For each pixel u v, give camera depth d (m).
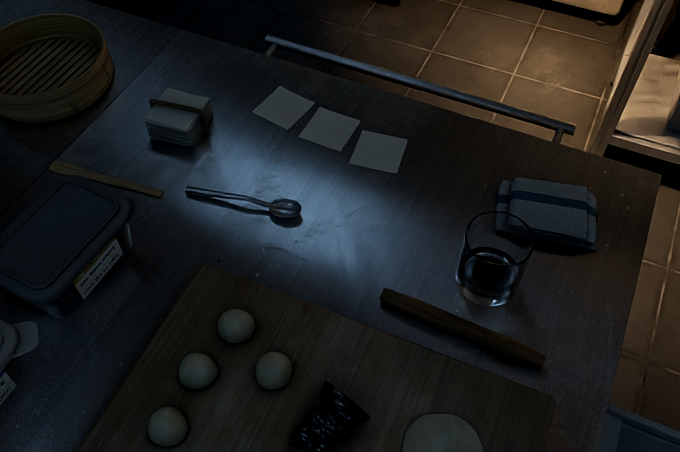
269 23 2.424
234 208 0.883
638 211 0.868
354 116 0.985
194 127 0.936
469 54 2.298
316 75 1.042
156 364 0.720
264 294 0.771
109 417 0.685
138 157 0.942
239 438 0.669
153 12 2.477
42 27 1.070
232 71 1.051
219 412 0.686
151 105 0.960
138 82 1.039
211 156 0.941
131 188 0.901
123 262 0.833
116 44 1.098
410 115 0.984
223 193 0.879
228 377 0.709
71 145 0.959
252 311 0.758
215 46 1.090
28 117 0.972
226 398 0.695
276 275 0.817
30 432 0.703
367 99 1.007
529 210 0.840
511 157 0.930
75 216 0.779
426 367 0.712
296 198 0.891
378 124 0.974
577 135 2.054
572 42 2.328
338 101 1.005
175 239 0.853
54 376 0.741
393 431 0.671
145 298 0.801
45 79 1.026
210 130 0.972
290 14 2.455
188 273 0.821
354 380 0.705
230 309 0.734
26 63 1.050
